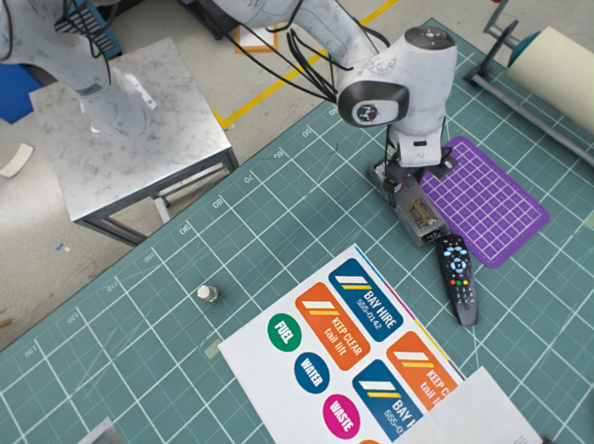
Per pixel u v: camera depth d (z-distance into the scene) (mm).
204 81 1966
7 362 616
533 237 688
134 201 804
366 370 605
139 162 793
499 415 577
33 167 1778
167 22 2134
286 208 716
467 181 731
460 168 742
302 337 625
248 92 1934
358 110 460
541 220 698
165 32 2104
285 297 651
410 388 593
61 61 580
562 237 687
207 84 1958
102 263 1592
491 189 724
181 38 2085
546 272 663
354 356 613
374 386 595
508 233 689
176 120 833
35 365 614
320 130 784
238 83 1958
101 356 618
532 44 661
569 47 641
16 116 1856
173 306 648
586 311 636
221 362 612
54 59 567
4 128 1866
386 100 438
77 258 1602
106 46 1914
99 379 604
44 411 588
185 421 580
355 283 659
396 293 651
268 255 681
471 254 677
